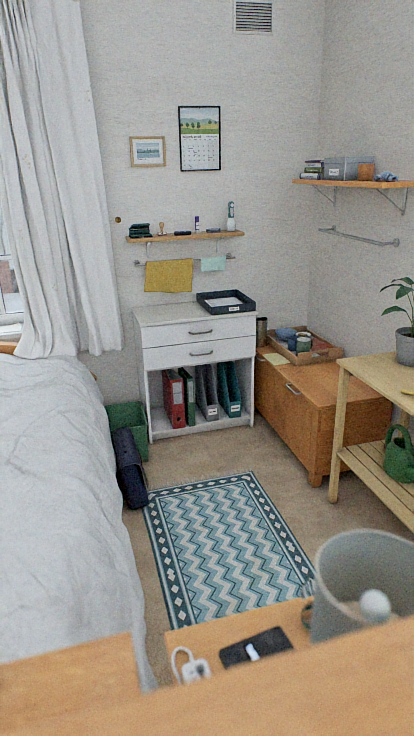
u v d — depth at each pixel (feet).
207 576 6.315
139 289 9.328
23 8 6.879
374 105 7.424
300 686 1.553
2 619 2.987
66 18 7.109
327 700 1.510
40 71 7.243
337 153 8.577
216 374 10.380
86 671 2.266
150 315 8.793
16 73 7.247
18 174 7.759
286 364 8.961
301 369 8.725
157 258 9.200
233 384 10.007
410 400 5.572
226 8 7.974
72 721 1.473
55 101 7.525
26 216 8.000
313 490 7.951
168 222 9.006
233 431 9.778
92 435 6.472
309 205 9.621
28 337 8.484
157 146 8.431
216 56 8.196
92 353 9.021
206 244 9.354
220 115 8.490
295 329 10.208
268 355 9.350
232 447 9.226
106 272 8.618
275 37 8.332
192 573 6.370
